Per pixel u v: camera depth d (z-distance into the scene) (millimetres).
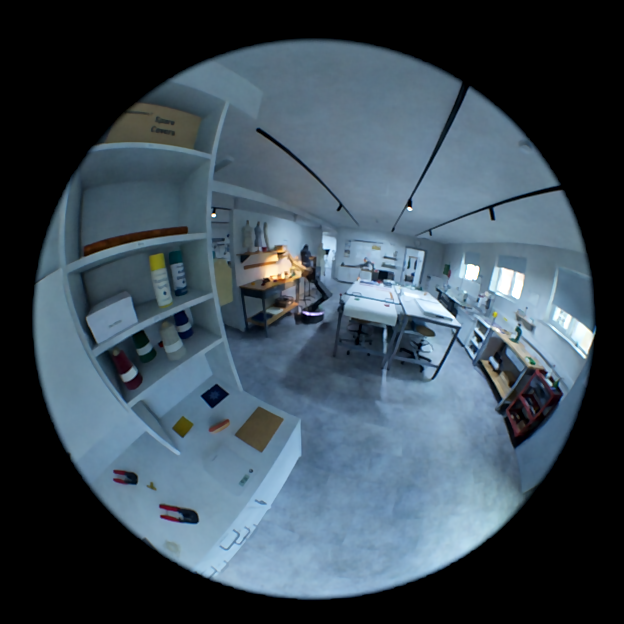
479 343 2114
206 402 739
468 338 2433
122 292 324
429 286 5523
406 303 2042
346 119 510
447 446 937
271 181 1731
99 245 138
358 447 1132
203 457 450
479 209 1092
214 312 627
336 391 1769
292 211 3268
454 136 299
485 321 1976
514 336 1246
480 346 1917
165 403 590
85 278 164
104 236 199
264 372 1985
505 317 1671
